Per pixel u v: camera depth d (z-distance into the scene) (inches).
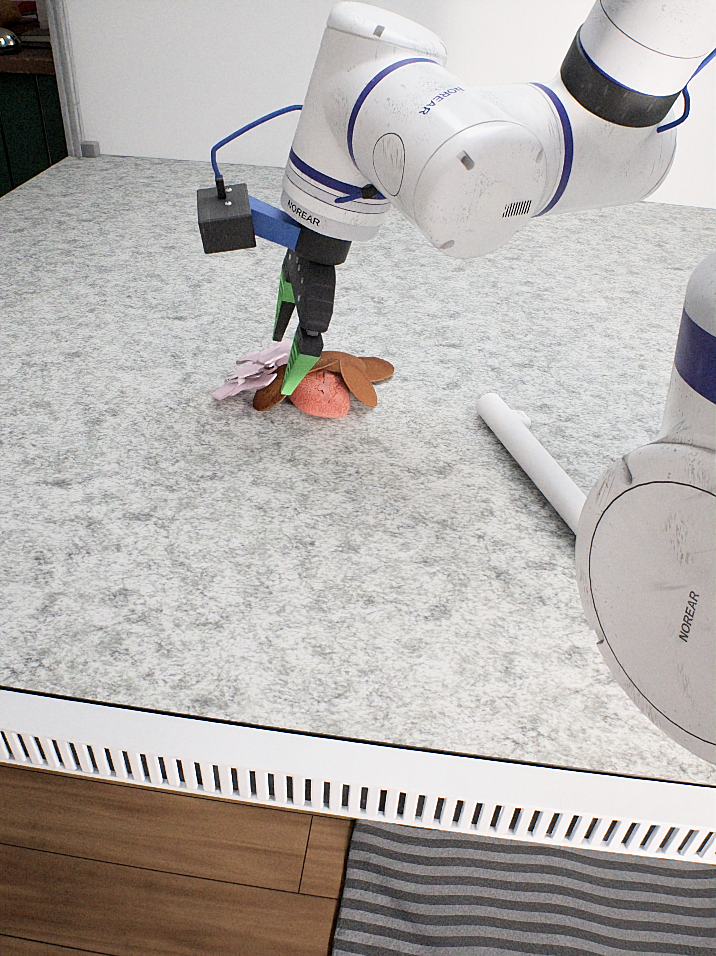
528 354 37.73
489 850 47.72
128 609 23.24
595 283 45.44
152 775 20.31
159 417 31.68
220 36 56.11
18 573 24.19
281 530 26.48
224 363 35.52
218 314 39.57
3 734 20.31
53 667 21.36
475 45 54.43
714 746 13.56
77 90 59.45
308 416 32.28
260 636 22.67
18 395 32.53
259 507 27.40
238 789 20.25
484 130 19.27
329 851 47.44
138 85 58.91
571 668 22.26
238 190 26.84
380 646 22.60
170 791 50.09
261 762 19.50
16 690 20.82
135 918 43.57
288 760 19.58
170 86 58.69
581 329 40.31
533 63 54.64
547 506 28.25
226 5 54.80
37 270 43.10
